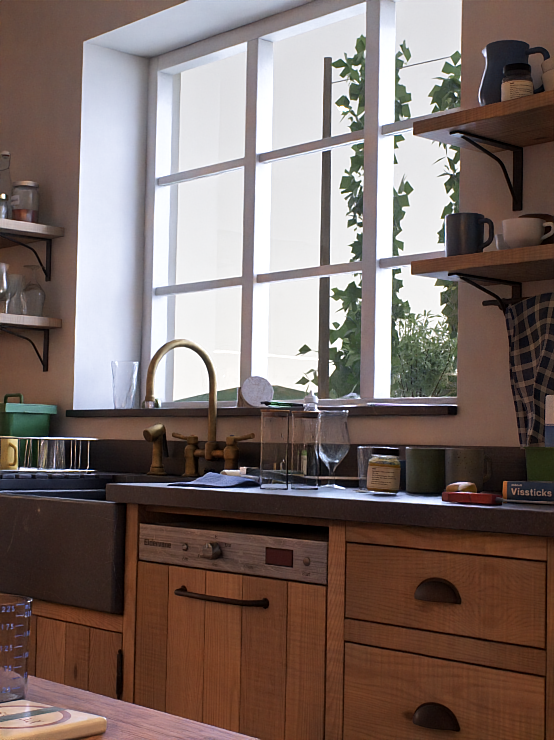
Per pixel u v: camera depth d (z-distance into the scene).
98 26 4.182
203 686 2.674
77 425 4.157
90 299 4.235
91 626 3.003
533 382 2.747
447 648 2.193
